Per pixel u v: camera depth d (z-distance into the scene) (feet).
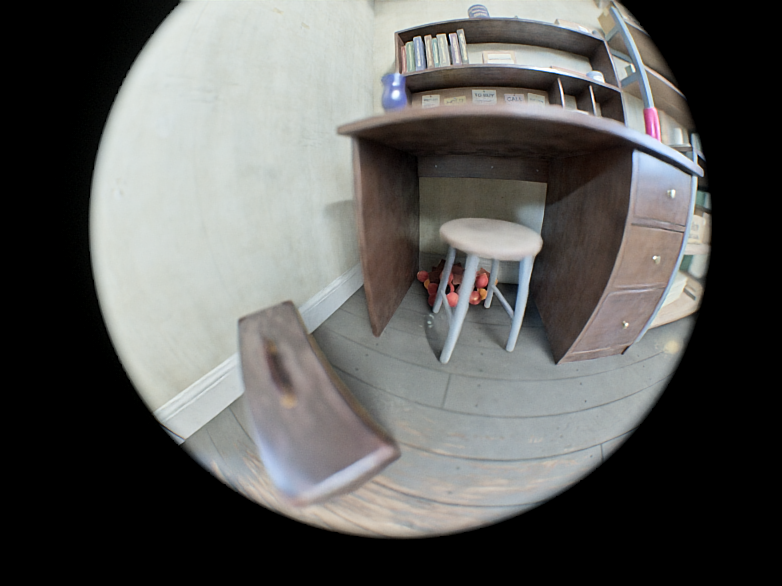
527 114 0.705
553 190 1.966
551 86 1.505
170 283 0.497
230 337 0.930
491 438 0.597
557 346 1.195
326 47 1.585
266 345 0.627
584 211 1.204
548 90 1.636
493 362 1.411
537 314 1.938
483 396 1.043
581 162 1.190
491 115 0.819
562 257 1.621
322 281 2.258
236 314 1.054
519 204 2.511
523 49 1.574
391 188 2.030
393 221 2.159
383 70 2.715
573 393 0.631
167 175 0.470
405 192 2.481
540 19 1.065
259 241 1.373
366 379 1.360
